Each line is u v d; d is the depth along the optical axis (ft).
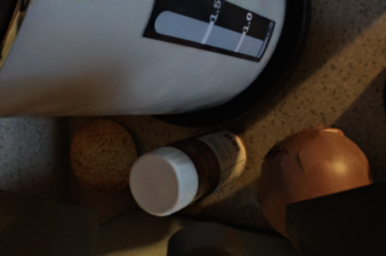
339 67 0.803
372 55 0.763
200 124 0.911
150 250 0.808
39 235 0.290
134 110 0.627
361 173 0.643
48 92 0.405
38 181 1.127
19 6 0.283
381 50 0.751
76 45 0.363
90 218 0.405
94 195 1.226
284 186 0.665
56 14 0.320
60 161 1.208
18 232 0.259
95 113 0.578
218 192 0.996
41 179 1.138
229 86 0.721
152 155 0.674
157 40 0.452
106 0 0.354
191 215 1.017
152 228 0.927
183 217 0.996
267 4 0.652
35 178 1.115
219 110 0.903
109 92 0.484
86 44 0.372
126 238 0.869
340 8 0.782
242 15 0.580
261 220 0.946
